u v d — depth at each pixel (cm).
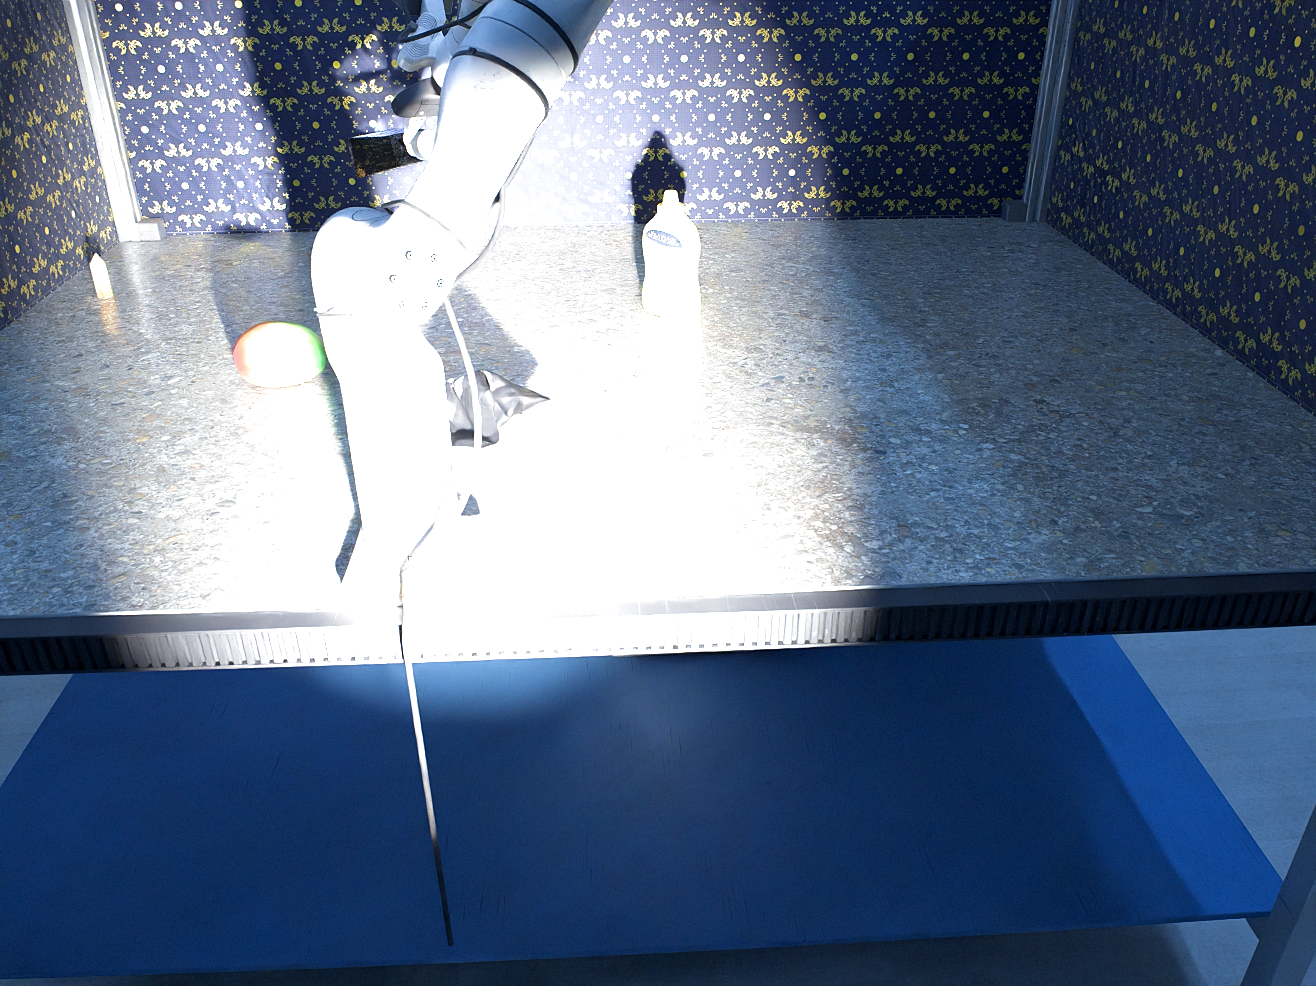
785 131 207.8
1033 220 215.9
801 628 100.3
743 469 122.8
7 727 204.5
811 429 131.8
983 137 210.3
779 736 167.6
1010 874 143.4
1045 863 144.9
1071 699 174.6
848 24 198.9
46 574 104.5
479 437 91.4
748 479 120.7
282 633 97.5
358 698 176.1
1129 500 116.0
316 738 167.7
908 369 148.3
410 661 95.9
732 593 101.6
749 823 151.8
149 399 141.2
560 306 171.9
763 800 155.7
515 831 150.8
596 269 188.8
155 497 117.9
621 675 181.0
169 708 174.0
